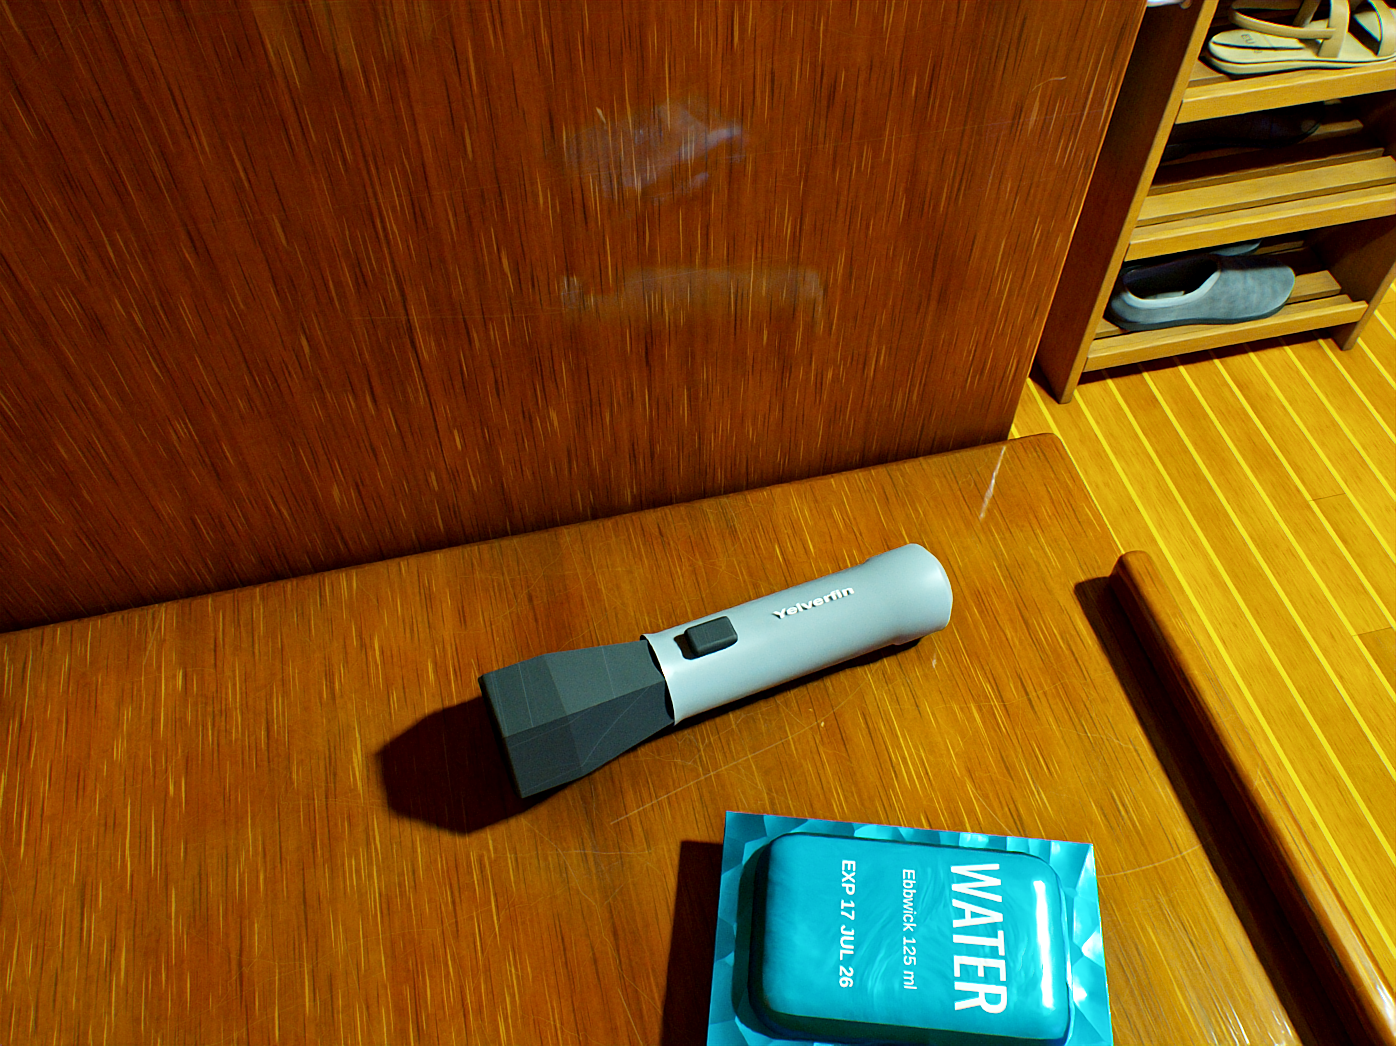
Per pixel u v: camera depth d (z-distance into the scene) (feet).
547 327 1.354
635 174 1.218
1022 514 1.633
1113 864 1.350
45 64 0.993
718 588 1.563
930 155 1.290
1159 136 4.490
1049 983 1.181
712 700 1.387
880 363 1.539
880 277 1.417
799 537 1.610
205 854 1.355
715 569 1.580
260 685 1.479
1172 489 5.388
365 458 1.452
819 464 1.678
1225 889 1.334
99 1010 1.258
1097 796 1.397
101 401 1.287
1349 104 5.520
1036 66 1.231
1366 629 4.967
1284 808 1.320
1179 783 1.407
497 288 1.293
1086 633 1.525
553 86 1.118
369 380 1.354
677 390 1.488
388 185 1.160
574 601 1.551
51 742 1.435
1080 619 1.537
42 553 1.450
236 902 1.323
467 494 1.550
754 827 1.318
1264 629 4.966
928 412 1.644
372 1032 1.245
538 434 1.491
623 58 1.113
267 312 1.245
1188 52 4.213
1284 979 1.278
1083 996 1.215
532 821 1.378
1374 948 4.215
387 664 1.497
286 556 1.562
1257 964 1.287
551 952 1.292
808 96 1.194
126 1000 1.264
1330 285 5.798
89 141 1.054
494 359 1.374
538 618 1.536
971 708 1.463
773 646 1.392
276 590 1.560
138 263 1.163
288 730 1.444
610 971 1.281
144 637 1.519
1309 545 5.212
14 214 1.092
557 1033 1.245
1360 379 5.776
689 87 1.154
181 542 1.493
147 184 1.100
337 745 1.433
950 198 1.345
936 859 1.254
